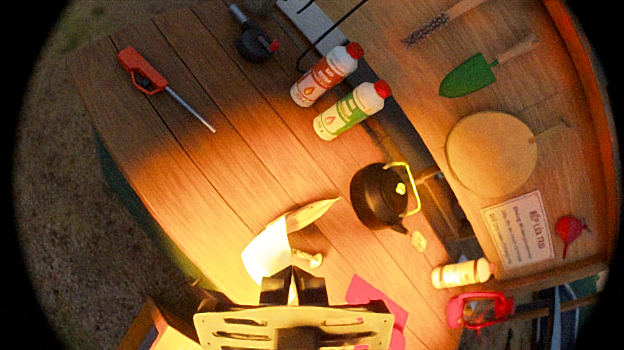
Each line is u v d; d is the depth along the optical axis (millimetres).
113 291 863
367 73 2046
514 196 646
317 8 1957
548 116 475
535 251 682
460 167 652
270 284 214
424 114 677
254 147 573
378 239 722
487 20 444
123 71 421
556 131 447
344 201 686
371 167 694
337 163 714
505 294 809
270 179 574
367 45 644
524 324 4483
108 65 399
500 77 505
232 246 476
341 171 713
